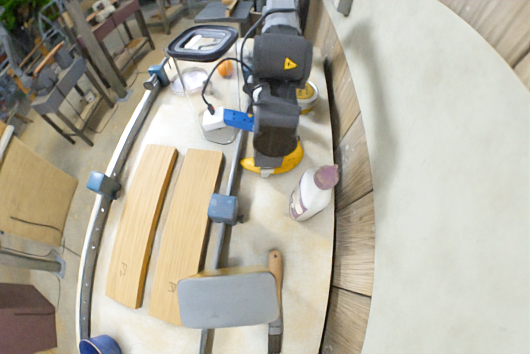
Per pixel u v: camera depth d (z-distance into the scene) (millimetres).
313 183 285
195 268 351
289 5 214
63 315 838
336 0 391
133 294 321
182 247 368
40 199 914
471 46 74
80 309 276
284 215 418
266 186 445
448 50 111
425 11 124
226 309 185
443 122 141
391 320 160
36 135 1624
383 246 232
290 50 189
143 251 361
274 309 184
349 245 376
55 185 1075
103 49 1299
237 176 455
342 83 527
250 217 416
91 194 1301
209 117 307
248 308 186
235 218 378
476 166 95
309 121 523
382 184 265
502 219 57
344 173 471
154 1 3295
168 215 395
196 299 188
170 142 496
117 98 1734
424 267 142
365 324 231
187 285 194
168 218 392
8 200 590
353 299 298
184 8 2396
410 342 110
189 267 352
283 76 217
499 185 65
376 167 289
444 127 140
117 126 1580
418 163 186
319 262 374
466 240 95
